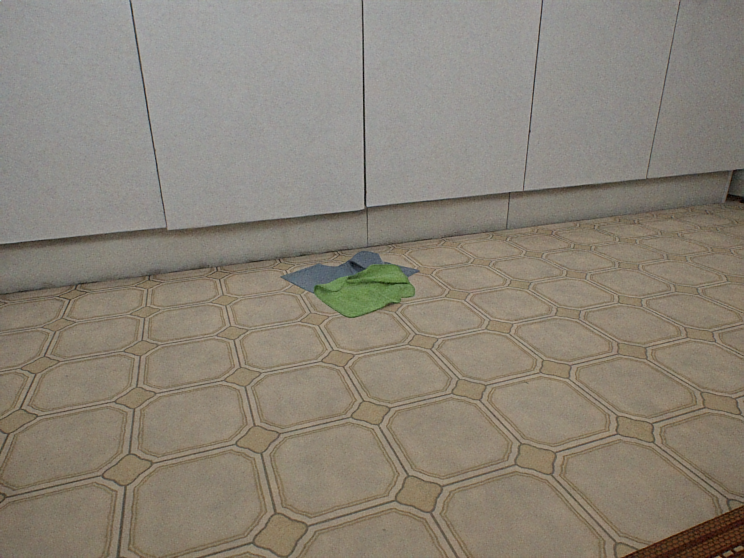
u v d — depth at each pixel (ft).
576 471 2.058
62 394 2.622
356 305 3.571
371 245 4.797
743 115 5.543
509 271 4.162
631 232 5.124
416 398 2.544
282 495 1.965
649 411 2.414
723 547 1.697
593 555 1.696
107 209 3.714
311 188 4.164
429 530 1.802
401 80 4.117
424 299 3.668
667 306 3.493
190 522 1.850
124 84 3.473
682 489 1.957
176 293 3.843
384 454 2.170
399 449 2.198
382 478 2.040
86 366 2.877
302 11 3.674
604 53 4.671
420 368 2.804
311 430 2.326
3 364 2.910
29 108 3.337
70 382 2.726
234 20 3.532
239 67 3.648
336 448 2.210
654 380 2.656
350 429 2.328
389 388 2.629
